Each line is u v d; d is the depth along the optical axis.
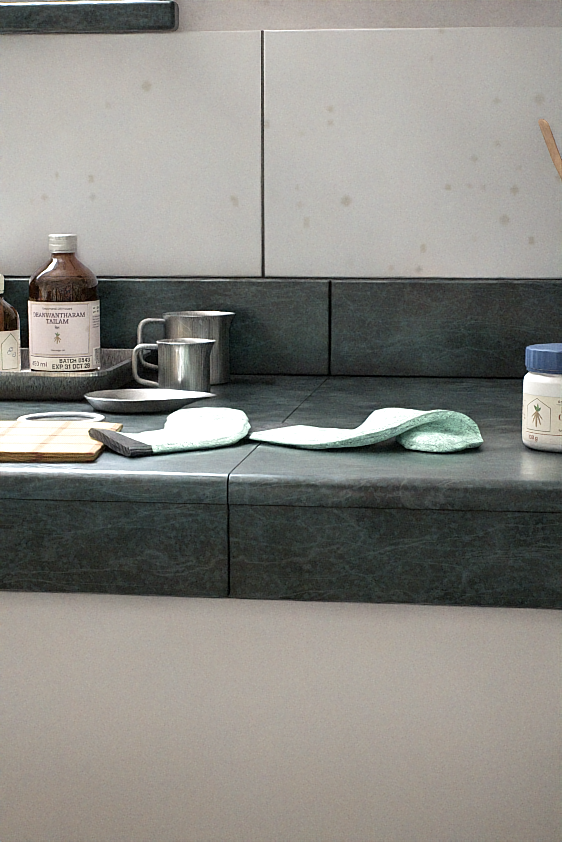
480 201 1.897
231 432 1.429
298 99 1.911
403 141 1.900
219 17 1.913
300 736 1.315
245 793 1.328
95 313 1.853
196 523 1.285
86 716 1.339
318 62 1.902
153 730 1.332
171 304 1.945
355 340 1.920
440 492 1.254
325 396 1.748
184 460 1.344
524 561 1.253
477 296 1.893
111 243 1.964
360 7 1.889
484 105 1.882
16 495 1.301
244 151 1.928
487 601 1.261
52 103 1.952
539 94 1.872
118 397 1.687
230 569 1.287
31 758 1.350
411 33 1.883
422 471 1.290
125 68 1.934
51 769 1.349
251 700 1.317
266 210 1.933
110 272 1.969
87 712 1.338
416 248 1.914
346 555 1.272
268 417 1.591
